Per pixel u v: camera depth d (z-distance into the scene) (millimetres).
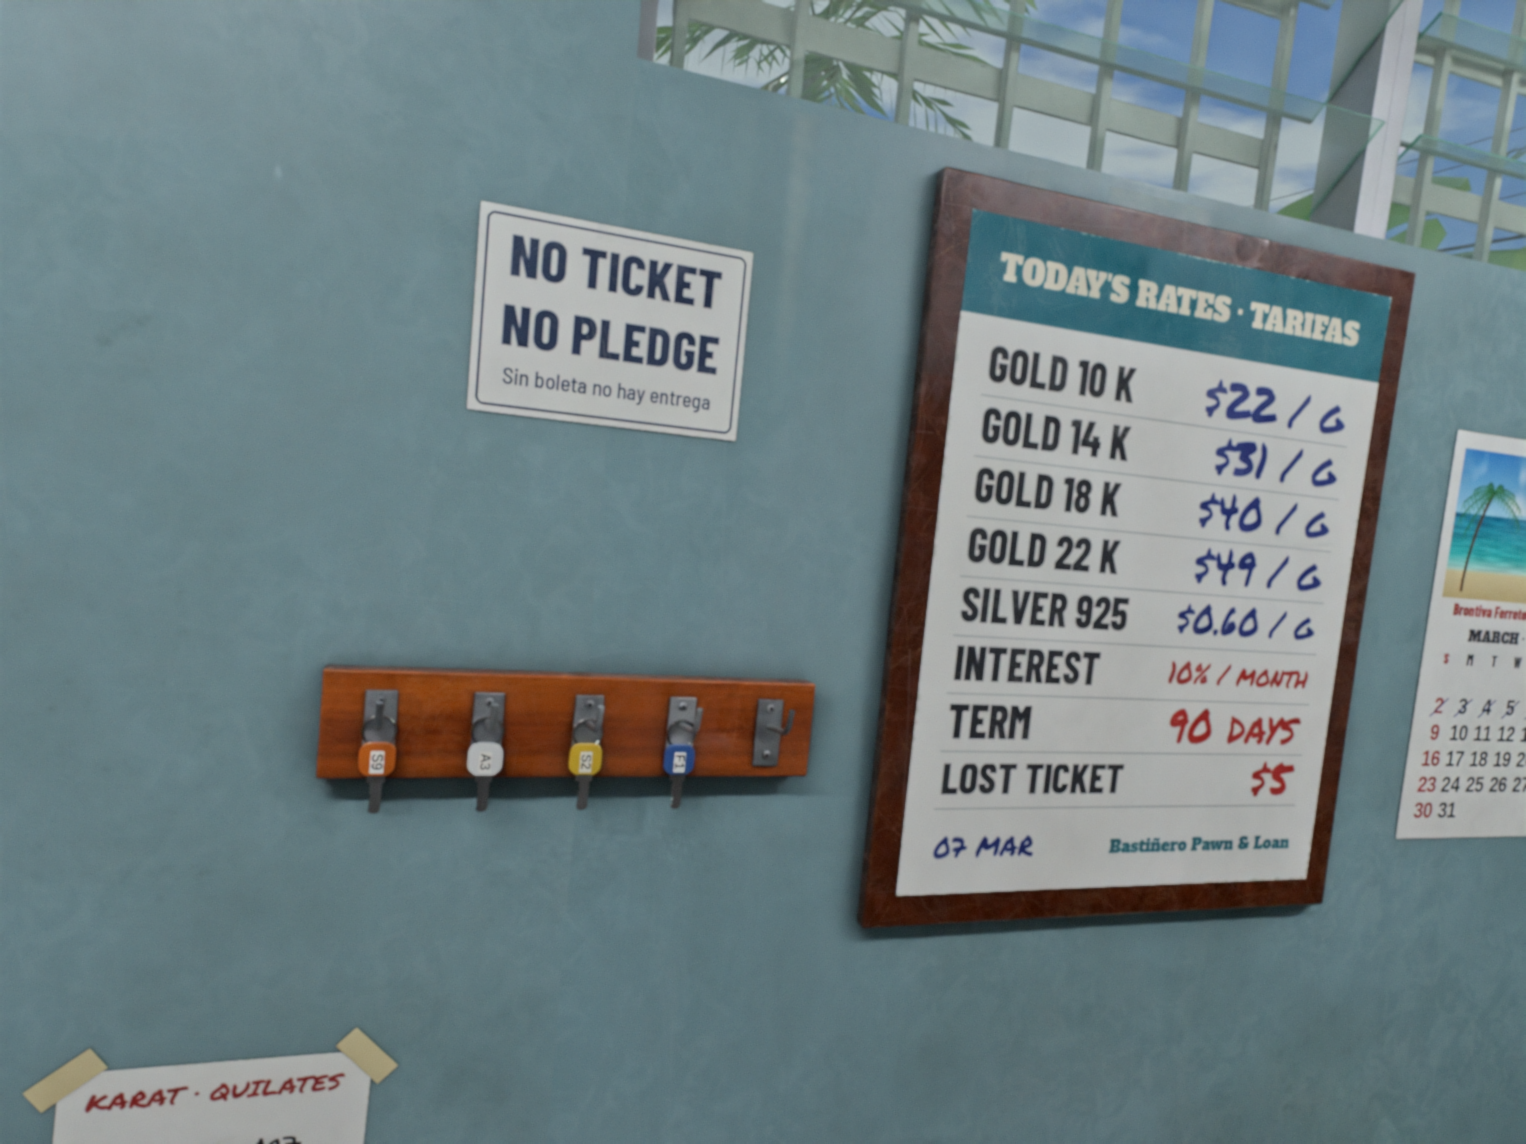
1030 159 859
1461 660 1098
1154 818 962
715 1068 853
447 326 717
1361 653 1050
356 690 704
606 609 778
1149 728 948
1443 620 1083
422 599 732
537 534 754
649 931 819
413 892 753
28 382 639
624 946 814
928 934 910
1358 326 979
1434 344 1036
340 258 690
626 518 776
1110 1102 1003
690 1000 838
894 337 835
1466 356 1053
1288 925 1057
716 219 774
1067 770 922
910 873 878
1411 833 1102
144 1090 706
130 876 689
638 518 779
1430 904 1125
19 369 637
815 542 831
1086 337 878
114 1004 695
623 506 774
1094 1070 991
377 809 711
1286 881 1028
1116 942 984
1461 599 1088
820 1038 884
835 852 869
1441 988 1145
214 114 657
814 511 828
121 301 651
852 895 879
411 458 719
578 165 735
